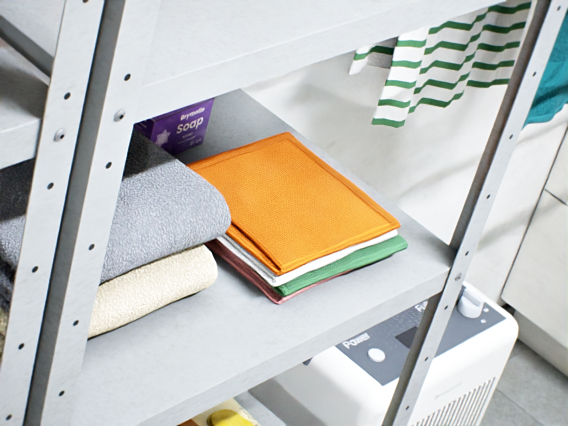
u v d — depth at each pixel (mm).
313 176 1723
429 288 1722
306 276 1626
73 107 1110
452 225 2713
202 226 1526
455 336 2228
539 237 2930
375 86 2265
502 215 2840
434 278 1716
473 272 2892
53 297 1246
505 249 2938
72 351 1285
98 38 1117
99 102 1136
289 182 1706
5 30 1194
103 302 1480
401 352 2173
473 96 2498
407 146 2436
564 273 2913
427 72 2078
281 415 2218
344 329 1629
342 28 1305
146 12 1108
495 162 1653
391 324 2216
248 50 1234
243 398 2062
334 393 2132
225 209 1543
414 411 2178
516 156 2741
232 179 1687
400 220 1780
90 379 1465
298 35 1270
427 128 2449
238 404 2012
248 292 1618
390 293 1671
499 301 3063
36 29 1187
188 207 1522
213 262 1570
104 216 1211
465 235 1703
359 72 2212
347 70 2186
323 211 1679
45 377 1287
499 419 2924
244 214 1641
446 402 2245
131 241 1467
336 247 1637
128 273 1513
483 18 2093
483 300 2261
